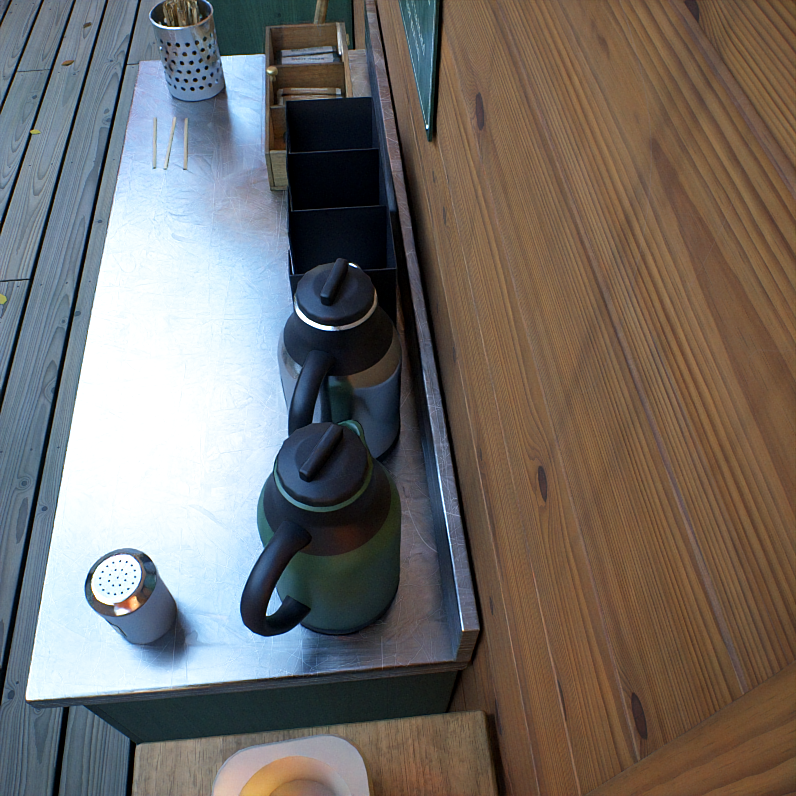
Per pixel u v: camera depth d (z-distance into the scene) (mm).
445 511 728
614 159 280
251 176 1171
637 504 284
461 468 733
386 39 1183
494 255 507
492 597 614
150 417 904
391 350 750
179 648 743
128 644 744
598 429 323
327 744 514
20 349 2116
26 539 1782
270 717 927
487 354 558
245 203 1133
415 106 876
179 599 773
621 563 306
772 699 160
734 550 212
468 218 592
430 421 789
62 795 1456
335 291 689
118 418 903
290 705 888
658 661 274
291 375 744
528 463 455
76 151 2647
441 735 632
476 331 596
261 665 735
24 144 2670
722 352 211
